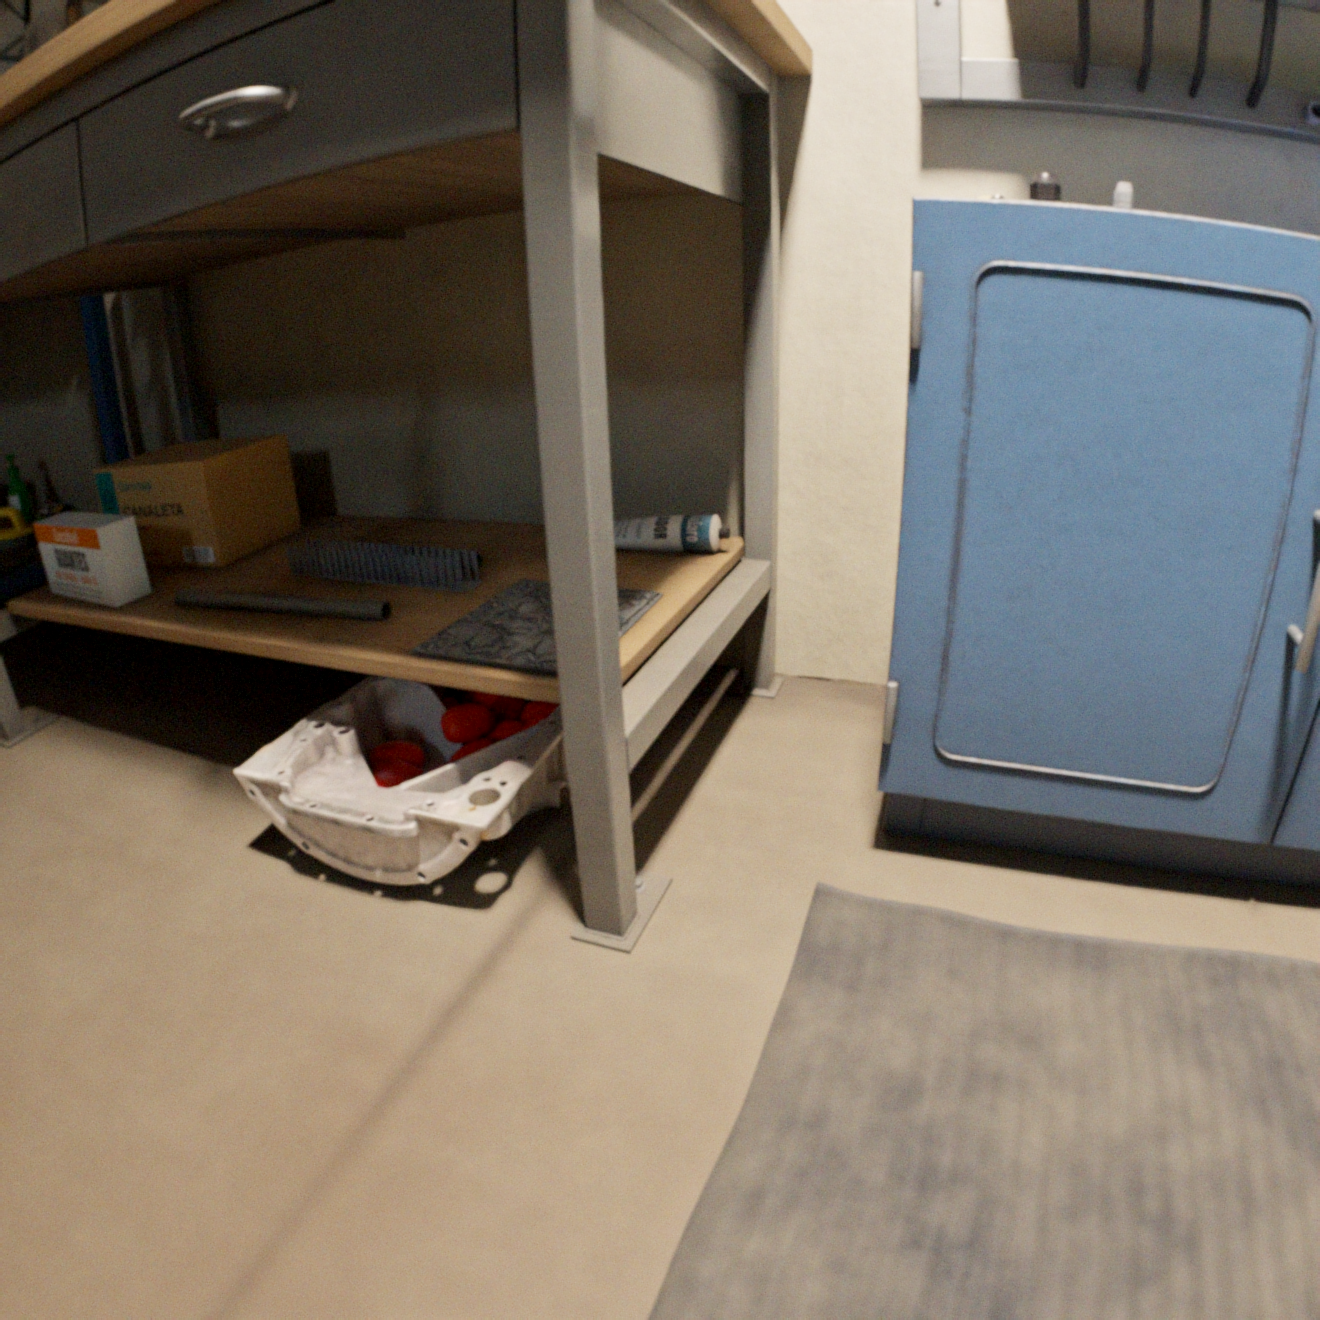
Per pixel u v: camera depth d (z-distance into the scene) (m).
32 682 1.276
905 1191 0.486
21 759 1.023
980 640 0.694
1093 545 0.626
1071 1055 0.576
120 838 0.859
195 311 1.307
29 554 1.299
